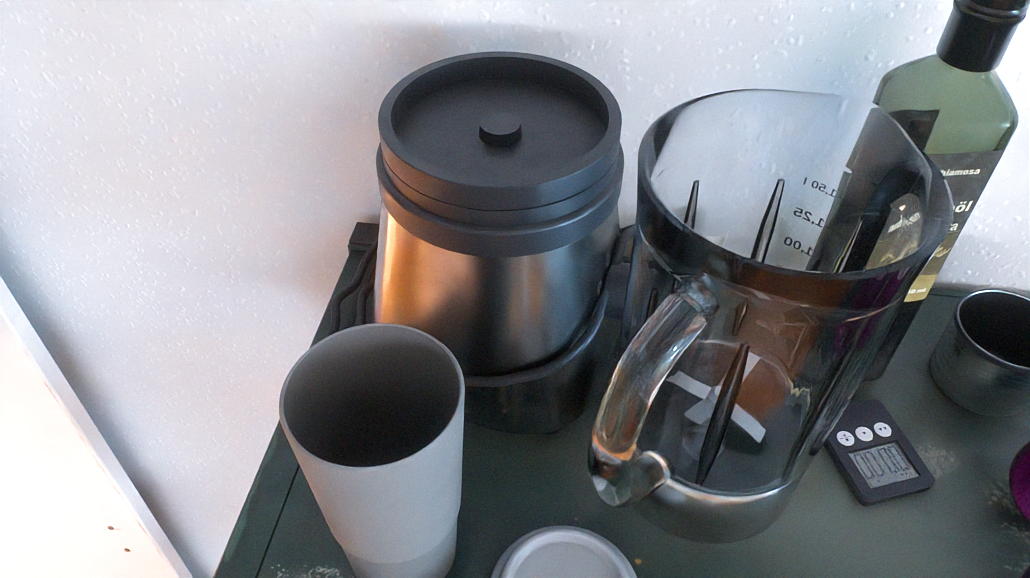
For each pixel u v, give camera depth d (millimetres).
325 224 709
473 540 487
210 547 1242
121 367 917
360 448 454
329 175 668
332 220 705
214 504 1133
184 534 1221
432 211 436
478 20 550
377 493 354
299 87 610
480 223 430
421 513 383
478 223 430
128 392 953
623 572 448
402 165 430
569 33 548
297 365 379
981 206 601
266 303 799
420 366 412
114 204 728
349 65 590
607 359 553
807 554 483
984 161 433
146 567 1149
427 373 413
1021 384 522
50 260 798
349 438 442
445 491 389
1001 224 610
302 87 609
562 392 512
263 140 651
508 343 482
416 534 396
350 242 667
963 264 643
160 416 982
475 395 516
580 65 564
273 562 475
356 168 659
